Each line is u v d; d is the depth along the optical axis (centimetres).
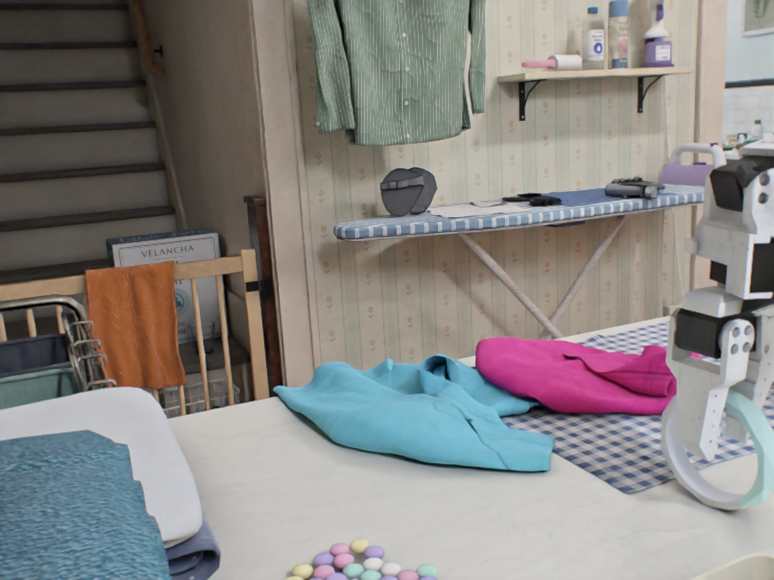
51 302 137.9
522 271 253.2
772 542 44.9
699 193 225.8
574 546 45.7
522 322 256.9
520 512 49.9
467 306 246.6
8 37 373.7
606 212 212.3
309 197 217.8
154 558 16.6
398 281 234.5
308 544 47.6
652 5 247.8
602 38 237.0
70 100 365.4
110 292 199.9
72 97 365.5
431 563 44.8
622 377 66.8
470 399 65.3
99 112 371.6
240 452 61.7
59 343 138.6
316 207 219.3
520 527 48.1
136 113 378.7
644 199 217.8
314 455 60.3
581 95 250.6
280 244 214.8
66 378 117.5
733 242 43.2
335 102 191.6
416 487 54.1
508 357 70.3
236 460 60.2
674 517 48.2
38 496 20.3
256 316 218.6
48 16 379.2
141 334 204.8
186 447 63.3
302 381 225.1
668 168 256.7
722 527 46.7
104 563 16.1
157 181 362.5
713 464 54.9
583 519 48.6
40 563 16.3
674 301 284.3
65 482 21.2
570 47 245.5
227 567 45.6
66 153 356.3
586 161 256.2
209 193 288.9
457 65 201.5
